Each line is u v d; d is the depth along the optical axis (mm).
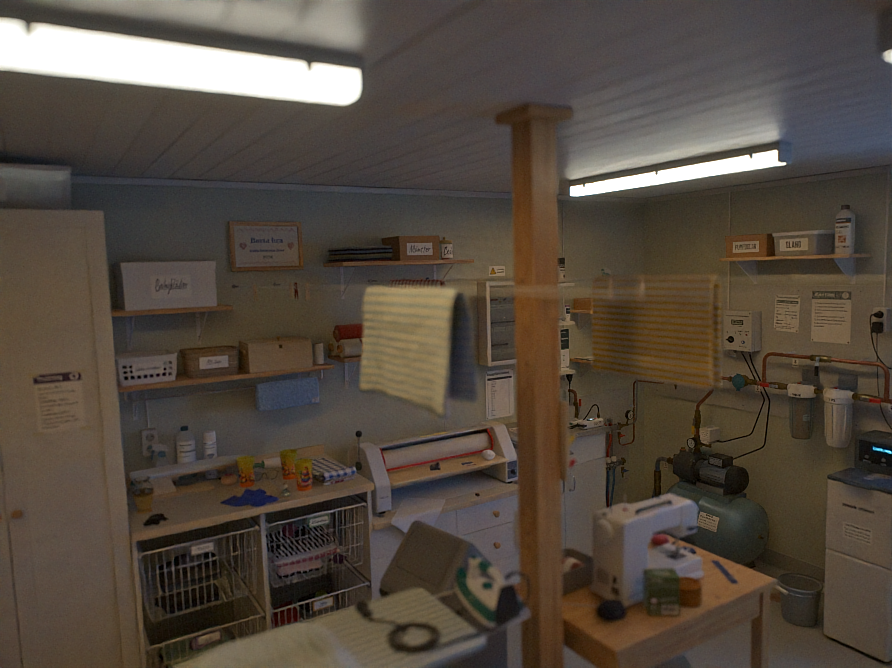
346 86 1392
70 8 1110
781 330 3872
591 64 1509
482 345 3990
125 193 2974
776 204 3857
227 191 3202
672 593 2108
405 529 3137
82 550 2469
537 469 1991
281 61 1317
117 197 2958
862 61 1551
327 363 3346
